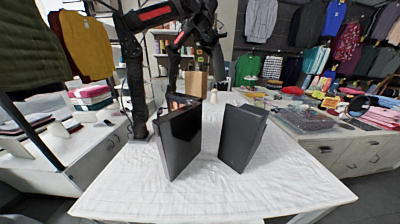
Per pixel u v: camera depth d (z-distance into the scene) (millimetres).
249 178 325
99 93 1233
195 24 376
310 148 719
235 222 629
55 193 758
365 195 901
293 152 430
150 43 2022
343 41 1741
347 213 784
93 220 255
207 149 437
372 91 2436
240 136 288
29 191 746
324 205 247
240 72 2125
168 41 1953
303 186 298
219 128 585
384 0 1629
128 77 343
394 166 1079
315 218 331
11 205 698
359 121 912
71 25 799
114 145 1065
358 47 1906
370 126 823
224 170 350
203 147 447
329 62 2334
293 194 278
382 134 718
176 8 320
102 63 1160
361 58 2023
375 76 2209
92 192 260
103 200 246
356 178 1080
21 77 533
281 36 2064
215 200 267
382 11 1537
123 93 2185
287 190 289
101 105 1260
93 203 237
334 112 1024
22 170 611
